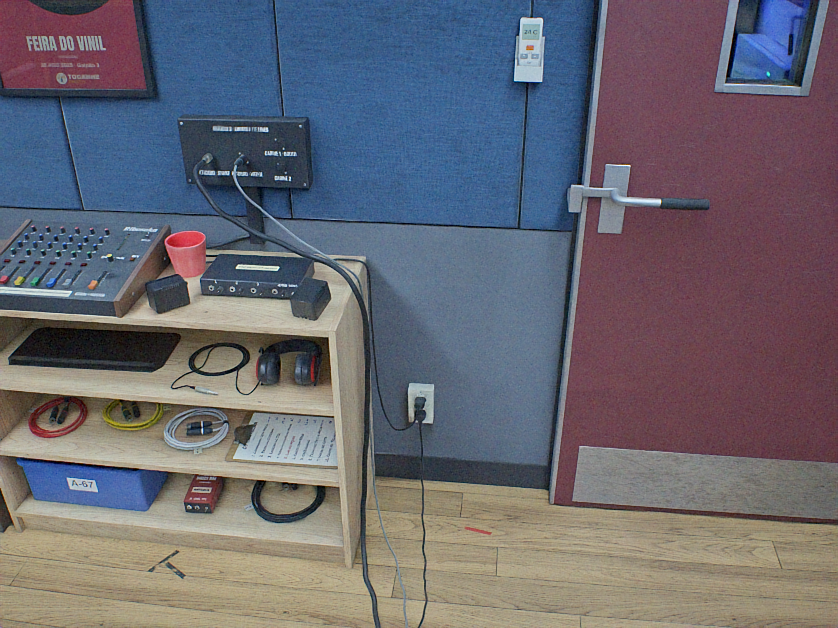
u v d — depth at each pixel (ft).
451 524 7.785
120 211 7.231
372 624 6.746
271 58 6.324
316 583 7.144
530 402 7.695
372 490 8.220
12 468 7.462
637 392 7.170
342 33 6.154
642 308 6.736
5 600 6.935
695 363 6.941
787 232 6.230
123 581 7.148
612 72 5.791
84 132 6.851
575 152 6.398
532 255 6.907
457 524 7.784
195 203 7.067
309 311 6.060
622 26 5.620
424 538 7.537
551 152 6.423
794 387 6.936
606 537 7.611
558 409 7.551
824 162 5.913
